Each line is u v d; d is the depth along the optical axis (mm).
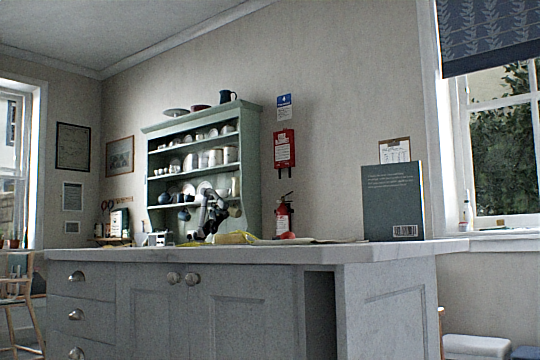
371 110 3235
